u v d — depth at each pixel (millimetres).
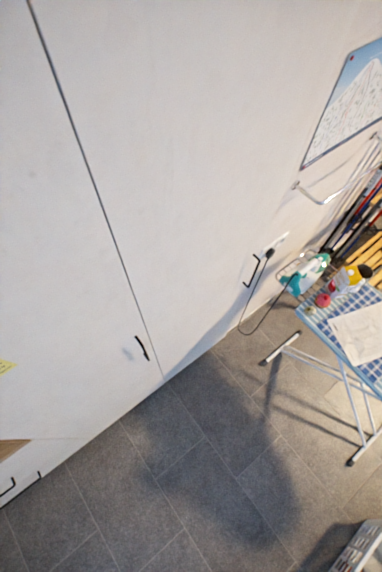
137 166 435
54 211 401
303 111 604
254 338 2139
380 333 1278
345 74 632
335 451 1817
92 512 1674
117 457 1797
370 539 1483
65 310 592
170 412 1913
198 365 2050
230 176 610
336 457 1803
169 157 462
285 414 1911
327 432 1865
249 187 696
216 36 362
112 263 575
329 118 734
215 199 640
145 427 1872
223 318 1593
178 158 476
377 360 1225
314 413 1914
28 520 1657
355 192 1468
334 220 1636
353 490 1727
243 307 1827
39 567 1567
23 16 242
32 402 825
